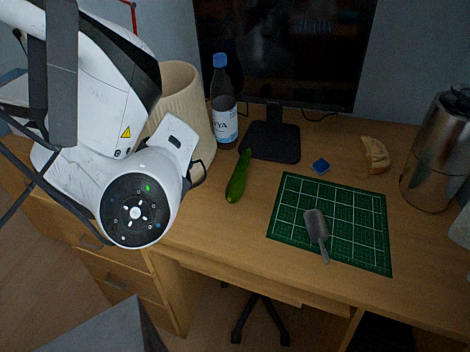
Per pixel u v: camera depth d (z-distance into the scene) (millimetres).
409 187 656
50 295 1396
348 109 755
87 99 259
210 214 703
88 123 262
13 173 1255
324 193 720
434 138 564
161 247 749
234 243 638
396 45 816
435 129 558
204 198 744
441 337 630
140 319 590
